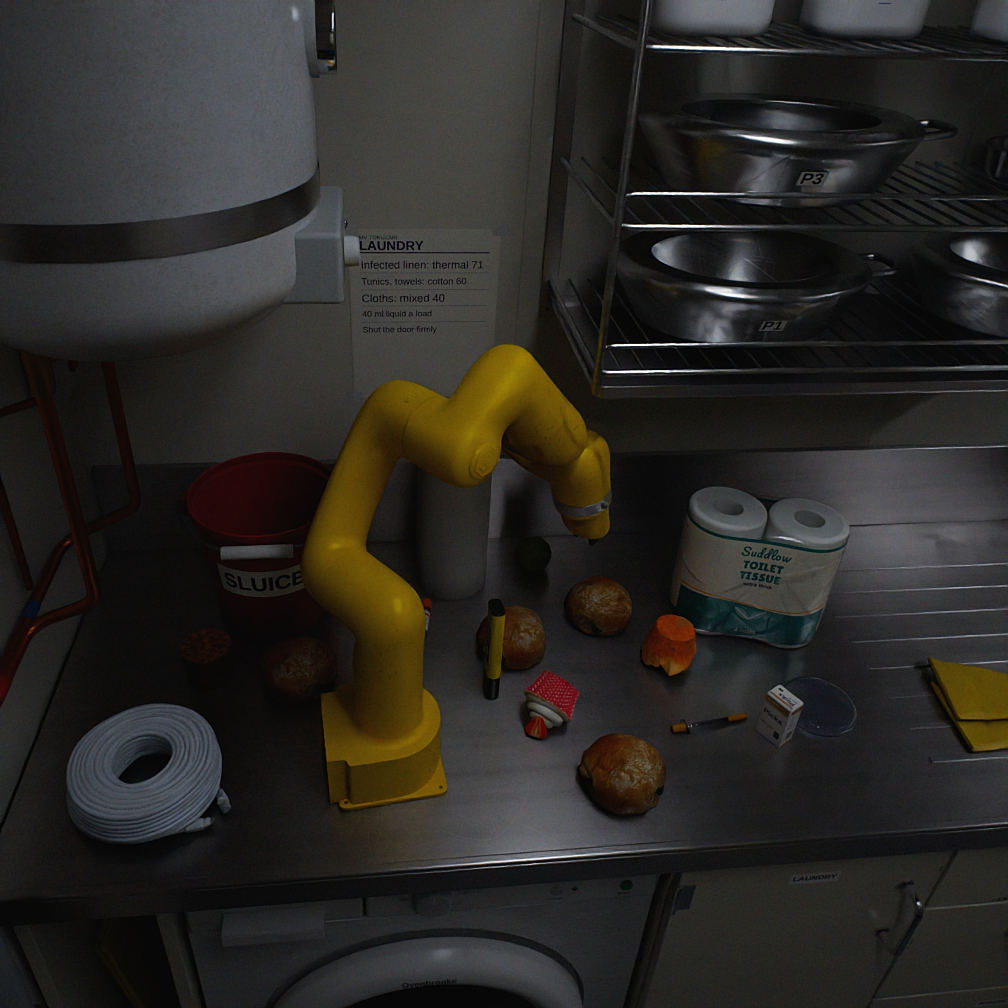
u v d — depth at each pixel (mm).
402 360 1281
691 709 1159
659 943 1141
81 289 682
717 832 1002
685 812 1024
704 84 1117
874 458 1457
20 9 576
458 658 1223
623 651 1247
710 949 1151
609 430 1388
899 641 1285
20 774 1058
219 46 645
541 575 1385
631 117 834
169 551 1403
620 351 1125
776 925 1136
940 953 1226
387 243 1184
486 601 1328
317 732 1104
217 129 670
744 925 1127
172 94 636
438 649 1237
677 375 1071
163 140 647
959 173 1151
